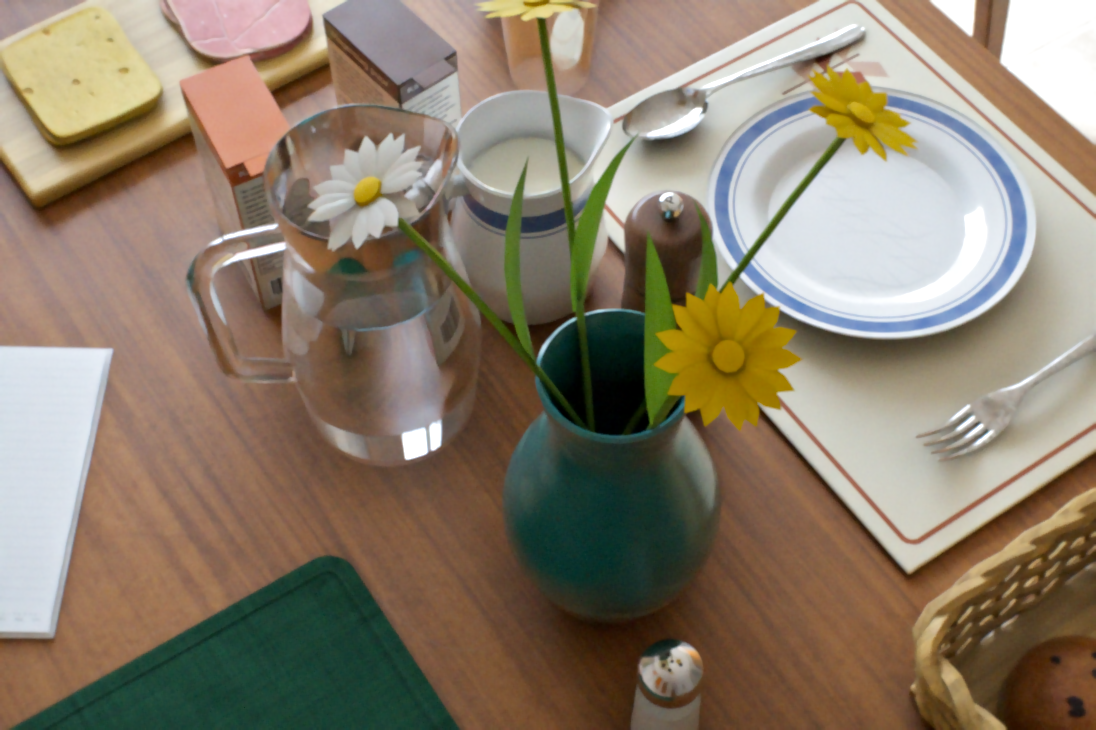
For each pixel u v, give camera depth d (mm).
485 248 981
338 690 903
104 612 935
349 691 903
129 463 990
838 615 929
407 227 675
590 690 905
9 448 992
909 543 948
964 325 1034
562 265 987
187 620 931
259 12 1172
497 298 1009
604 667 913
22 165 1105
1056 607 921
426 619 930
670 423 764
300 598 935
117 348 1037
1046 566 895
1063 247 1069
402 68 982
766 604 933
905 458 980
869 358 1021
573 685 907
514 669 913
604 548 822
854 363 1019
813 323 1011
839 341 1029
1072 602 923
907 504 963
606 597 845
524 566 866
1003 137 1122
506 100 981
